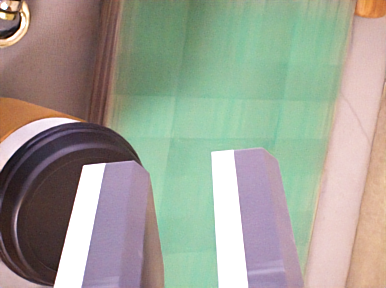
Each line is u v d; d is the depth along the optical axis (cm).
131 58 47.6
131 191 13.2
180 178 50.9
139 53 47.8
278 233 11.6
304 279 59.9
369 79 58.3
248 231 11.7
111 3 47.3
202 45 49.4
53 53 47.6
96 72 48.5
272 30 51.4
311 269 59.9
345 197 59.8
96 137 38.1
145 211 13.0
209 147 51.3
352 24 56.5
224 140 51.7
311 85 53.7
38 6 46.6
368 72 58.1
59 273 11.3
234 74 50.9
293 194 55.0
